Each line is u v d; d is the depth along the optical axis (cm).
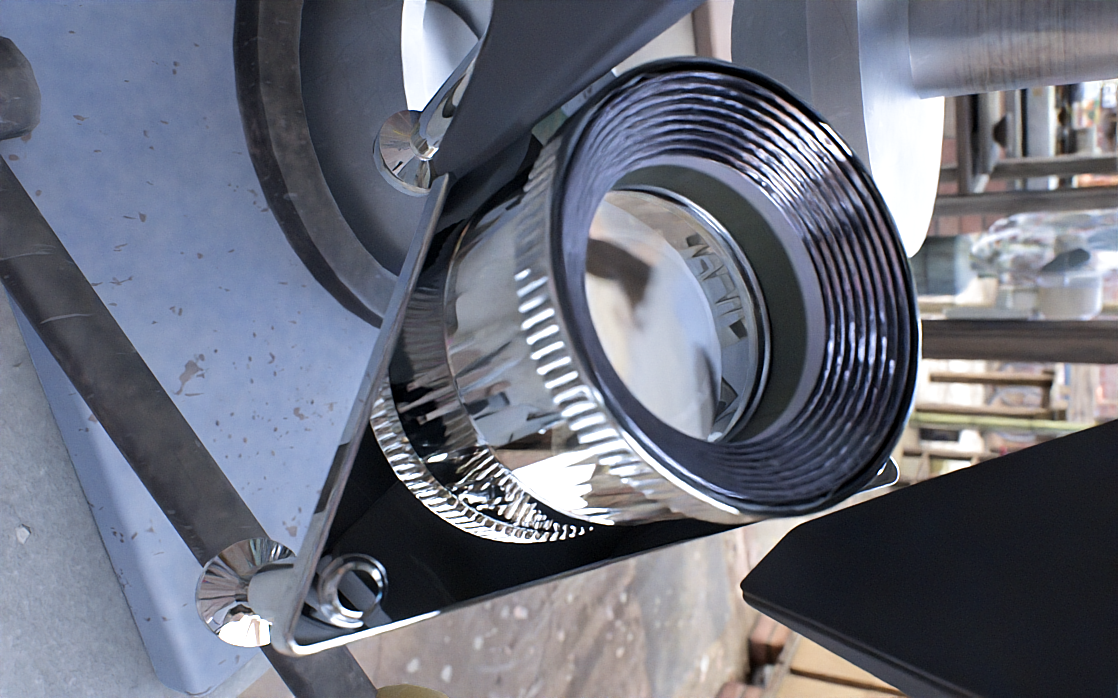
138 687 19.8
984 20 16.9
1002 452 488.6
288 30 19.9
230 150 19.7
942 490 10.3
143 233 17.9
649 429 7.2
